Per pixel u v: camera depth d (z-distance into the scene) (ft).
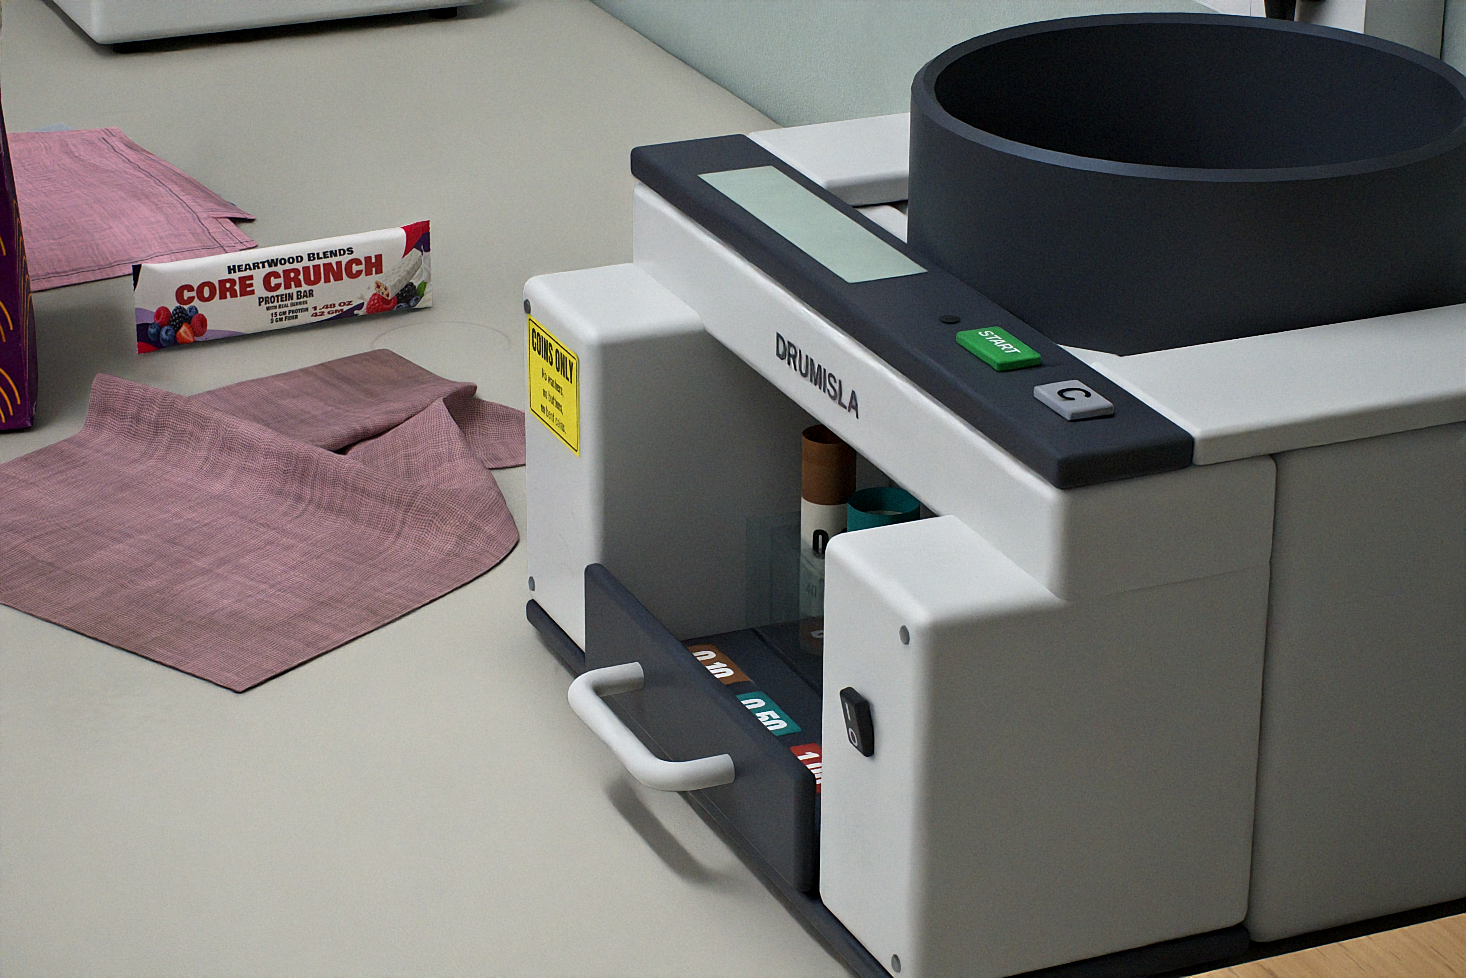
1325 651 3.905
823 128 4.692
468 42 7.393
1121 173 3.983
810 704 4.444
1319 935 4.094
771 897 4.168
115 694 4.641
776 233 4.309
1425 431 3.869
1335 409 3.804
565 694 4.647
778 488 4.607
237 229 6.284
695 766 4.144
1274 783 3.944
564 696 4.642
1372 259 4.040
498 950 4.055
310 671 4.705
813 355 4.193
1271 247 3.994
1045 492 3.722
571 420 4.520
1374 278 4.051
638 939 4.078
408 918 4.119
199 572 4.978
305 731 4.548
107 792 4.395
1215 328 4.026
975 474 3.857
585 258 6.185
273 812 4.351
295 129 6.847
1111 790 3.854
